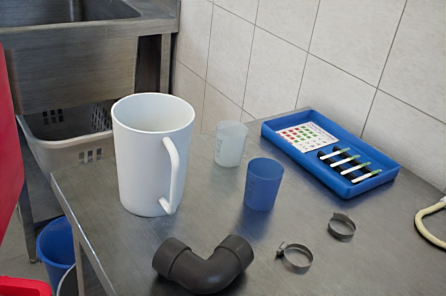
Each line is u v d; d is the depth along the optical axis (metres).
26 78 1.270
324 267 0.593
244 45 1.167
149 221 0.630
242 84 1.216
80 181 0.688
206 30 1.304
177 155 0.532
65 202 0.647
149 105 0.648
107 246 0.581
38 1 1.798
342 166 0.784
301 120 0.938
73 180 0.689
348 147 0.870
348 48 0.883
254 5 1.095
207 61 1.340
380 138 0.869
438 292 0.579
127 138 0.560
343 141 0.886
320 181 0.764
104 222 0.618
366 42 0.844
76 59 1.327
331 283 0.571
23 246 1.672
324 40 0.931
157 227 0.622
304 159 0.784
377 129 0.870
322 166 0.800
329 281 0.574
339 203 0.717
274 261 0.592
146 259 0.569
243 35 1.161
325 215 0.687
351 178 0.765
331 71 0.935
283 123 0.907
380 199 0.740
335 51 0.913
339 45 0.900
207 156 0.789
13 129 0.211
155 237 0.605
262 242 0.620
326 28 0.918
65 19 1.896
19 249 1.657
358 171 0.800
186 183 0.715
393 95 0.821
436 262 0.627
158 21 1.378
